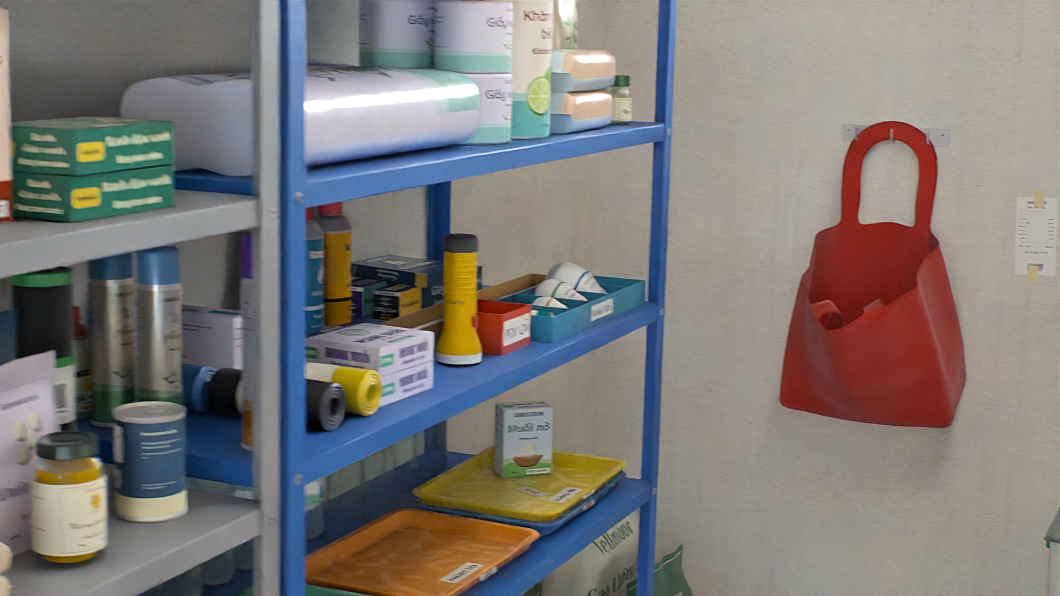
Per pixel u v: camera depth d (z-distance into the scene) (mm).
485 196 3241
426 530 2625
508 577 2432
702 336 3745
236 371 2024
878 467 3622
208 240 2411
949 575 3593
